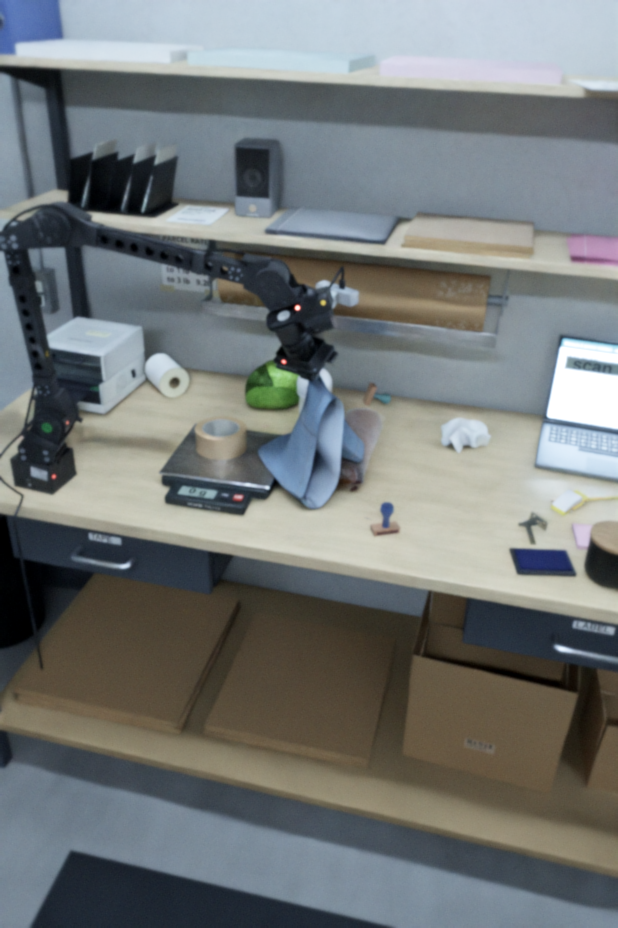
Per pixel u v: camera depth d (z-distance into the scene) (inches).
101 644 87.72
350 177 74.18
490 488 67.85
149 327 87.05
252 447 69.69
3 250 55.73
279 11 68.93
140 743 78.65
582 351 75.12
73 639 88.26
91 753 86.04
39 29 68.51
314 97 71.59
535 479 69.37
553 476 69.90
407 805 73.50
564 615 56.37
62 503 63.90
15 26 64.99
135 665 85.14
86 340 77.26
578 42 64.66
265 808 80.86
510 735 72.98
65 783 82.69
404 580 57.75
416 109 70.01
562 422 77.18
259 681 84.33
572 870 76.06
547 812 73.31
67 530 64.19
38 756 85.50
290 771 76.34
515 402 80.87
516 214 72.17
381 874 75.13
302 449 62.96
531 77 57.17
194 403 80.22
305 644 89.37
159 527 61.43
